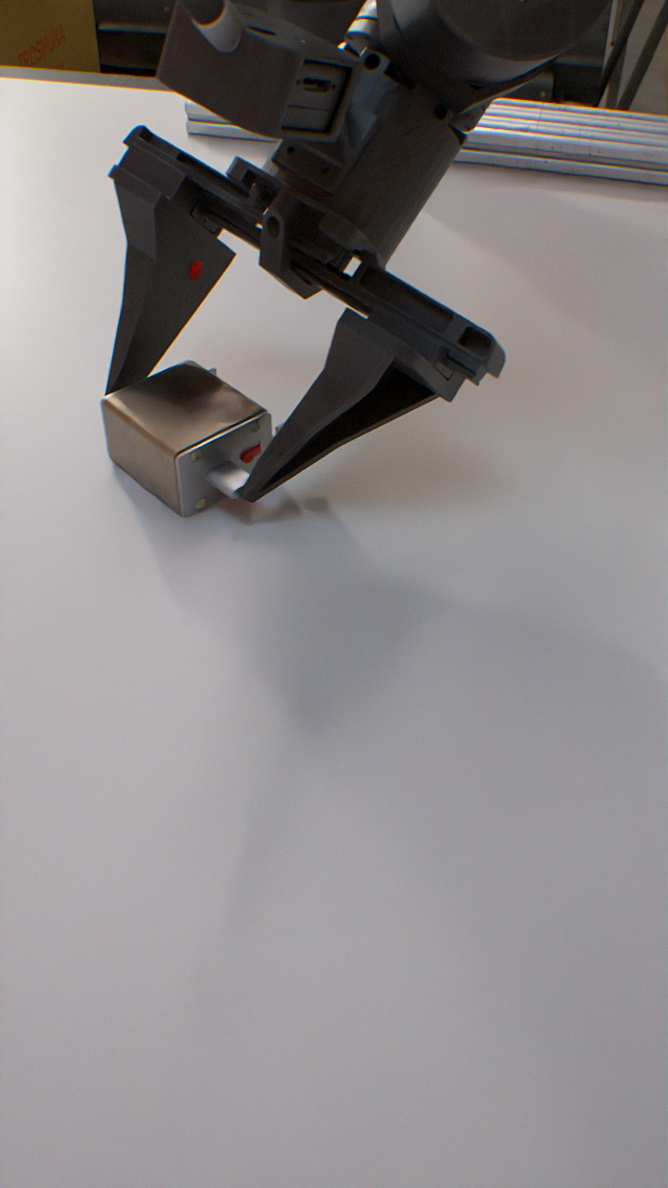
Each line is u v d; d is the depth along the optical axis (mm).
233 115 308
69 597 380
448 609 378
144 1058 265
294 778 326
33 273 547
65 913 293
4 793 320
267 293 535
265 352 496
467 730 340
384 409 408
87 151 659
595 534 408
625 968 283
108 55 1942
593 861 306
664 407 468
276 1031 270
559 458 441
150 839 310
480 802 320
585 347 503
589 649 365
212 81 309
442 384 388
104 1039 268
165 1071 262
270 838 311
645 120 659
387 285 389
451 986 279
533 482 430
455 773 328
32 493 421
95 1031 269
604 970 283
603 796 322
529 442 449
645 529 410
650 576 391
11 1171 245
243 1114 255
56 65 1716
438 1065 264
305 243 384
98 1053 265
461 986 279
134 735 337
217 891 298
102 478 428
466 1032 270
